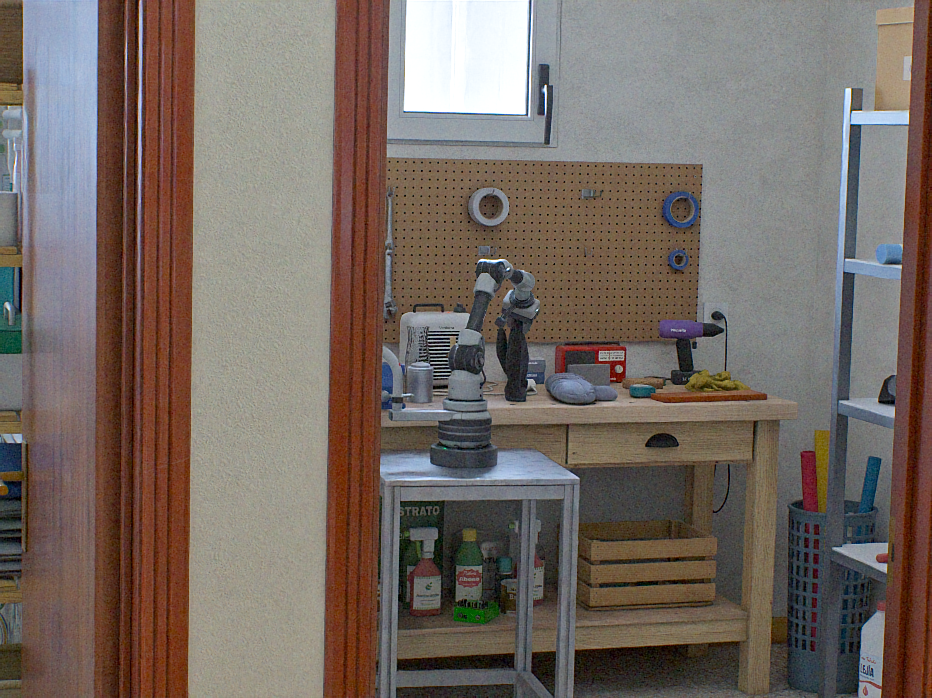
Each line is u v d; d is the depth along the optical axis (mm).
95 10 2728
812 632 6120
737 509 6605
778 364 6592
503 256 6254
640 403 5838
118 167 2744
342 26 2668
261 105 2661
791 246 6560
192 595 2705
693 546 6069
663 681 6180
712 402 5901
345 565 2750
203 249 2659
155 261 2632
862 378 6300
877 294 6206
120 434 2785
